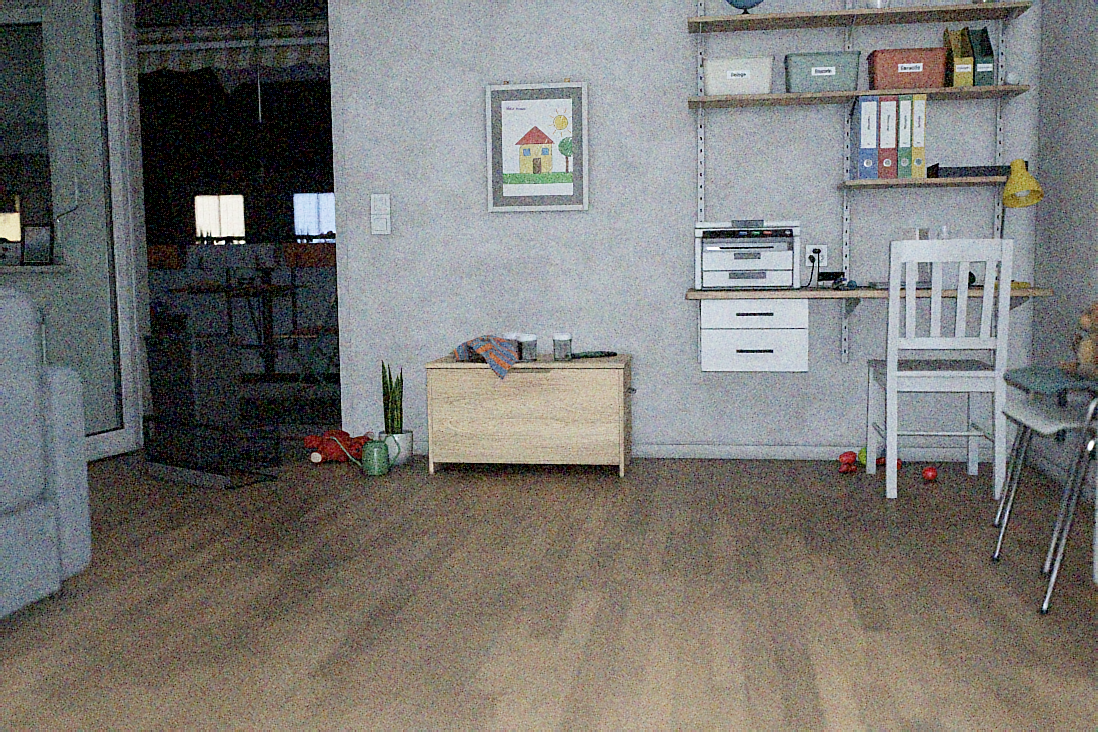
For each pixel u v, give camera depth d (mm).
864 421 4581
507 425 4360
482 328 4786
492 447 4378
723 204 4579
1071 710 2056
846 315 4480
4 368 2528
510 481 4261
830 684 2197
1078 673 2236
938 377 3852
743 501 3854
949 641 2431
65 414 2752
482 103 4688
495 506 3831
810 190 4521
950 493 3936
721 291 4077
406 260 4807
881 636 2469
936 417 4535
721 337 4045
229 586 2924
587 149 4617
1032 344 4442
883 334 4534
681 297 4643
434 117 4725
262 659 2381
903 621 2568
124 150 5000
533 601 2758
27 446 2614
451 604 2744
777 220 4107
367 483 4261
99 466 4704
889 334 3840
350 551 3261
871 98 4153
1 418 2516
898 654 2357
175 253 6829
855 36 4435
